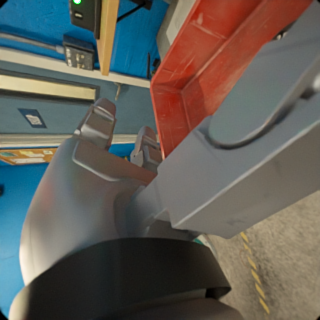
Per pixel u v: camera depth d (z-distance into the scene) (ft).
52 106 3.215
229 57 1.022
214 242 5.226
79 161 0.193
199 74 1.284
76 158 0.195
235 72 0.993
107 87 2.979
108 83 2.877
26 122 3.611
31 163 5.920
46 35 1.675
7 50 1.706
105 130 0.348
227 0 0.791
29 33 1.626
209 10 0.825
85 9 0.949
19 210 5.582
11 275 5.081
